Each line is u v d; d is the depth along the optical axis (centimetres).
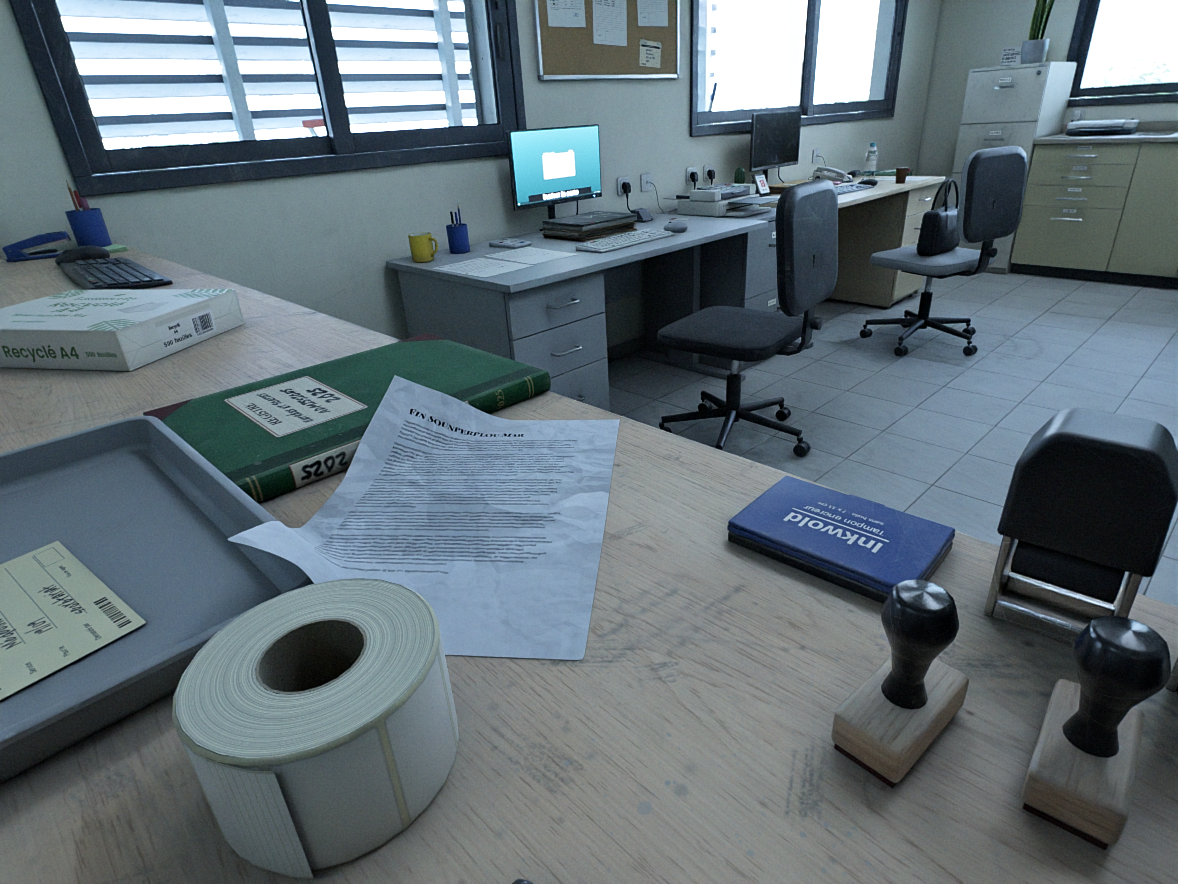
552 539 43.7
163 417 61.3
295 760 22.5
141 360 83.0
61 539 46.7
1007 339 352.1
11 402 74.1
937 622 25.0
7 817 27.7
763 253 311.8
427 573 41.2
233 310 97.4
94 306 92.0
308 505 49.7
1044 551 32.7
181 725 23.8
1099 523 29.8
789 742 28.8
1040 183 445.0
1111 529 29.5
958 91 512.1
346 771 23.5
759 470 50.6
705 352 231.2
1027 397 284.0
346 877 24.7
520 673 33.3
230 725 23.7
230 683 25.6
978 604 36.0
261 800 22.8
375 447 54.8
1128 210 417.7
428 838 25.9
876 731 26.5
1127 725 26.1
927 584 26.4
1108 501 29.2
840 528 40.3
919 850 24.4
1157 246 413.6
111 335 79.8
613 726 30.1
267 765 22.4
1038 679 31.2
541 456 54.7
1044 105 433.7
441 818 26.6
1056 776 24.3
